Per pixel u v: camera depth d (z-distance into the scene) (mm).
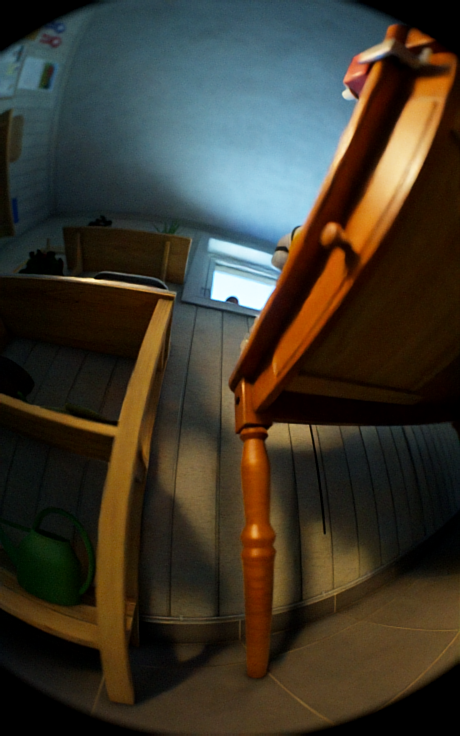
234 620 267
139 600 264
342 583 358
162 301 502
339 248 231
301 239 264
